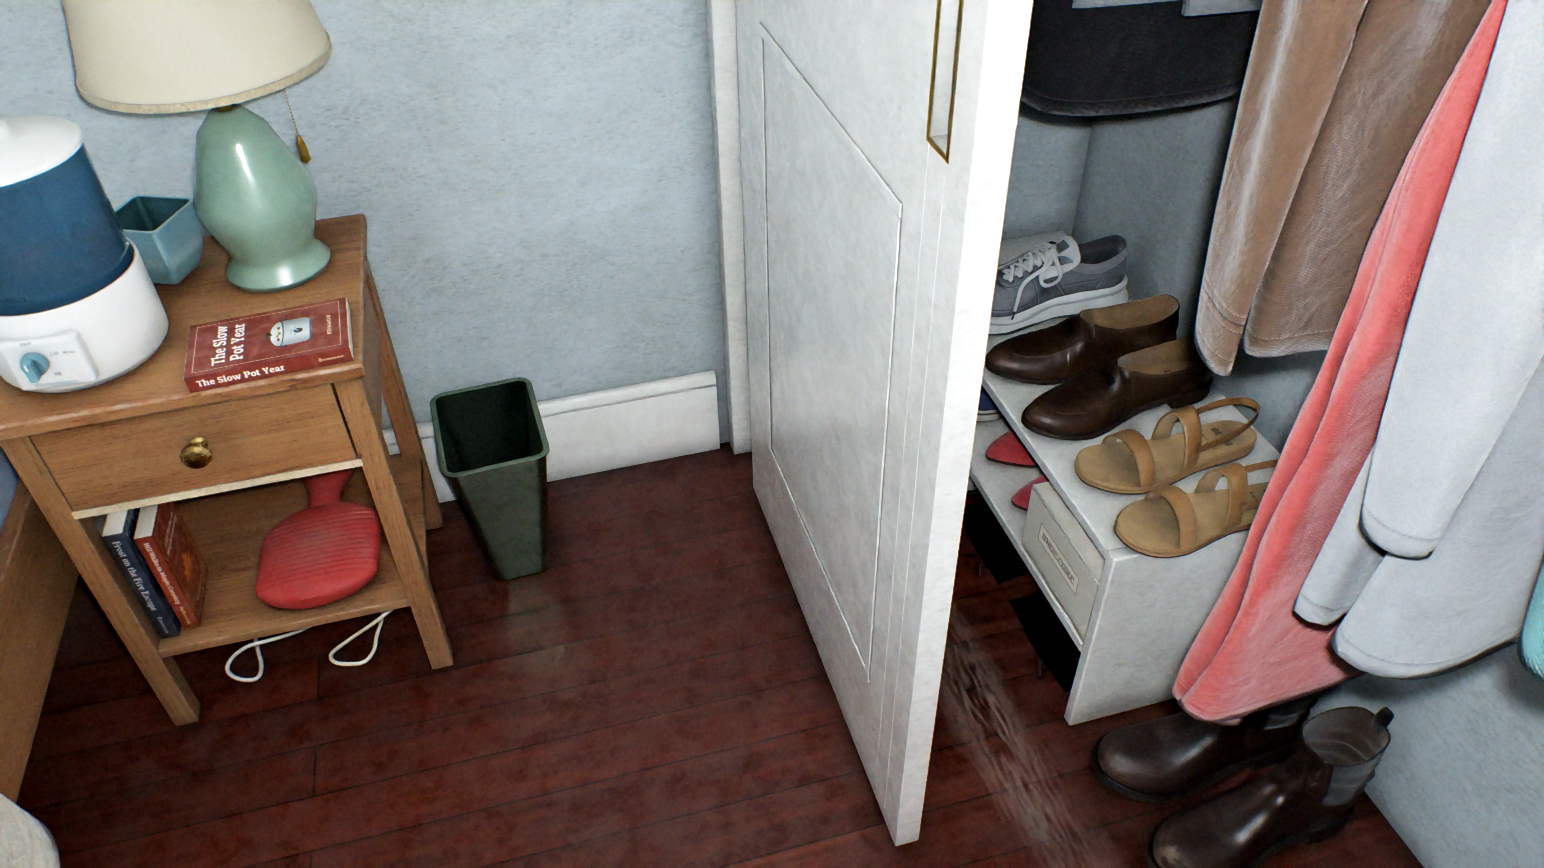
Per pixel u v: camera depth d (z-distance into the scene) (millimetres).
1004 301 1655
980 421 1792
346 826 1438
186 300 1354
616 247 1705
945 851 1395
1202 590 1407
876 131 958
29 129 1134
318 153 1491
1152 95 1082
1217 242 713
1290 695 872
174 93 1126
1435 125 557
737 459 1982
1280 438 1481
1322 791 1308
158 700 1599
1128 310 1625
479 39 1454
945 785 1468
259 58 1151
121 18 1088
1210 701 838
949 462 968
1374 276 624
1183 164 1576
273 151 1292
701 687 1599
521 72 1496
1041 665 1612
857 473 1230
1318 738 1361
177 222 1342
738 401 1914
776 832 1420
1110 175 1771
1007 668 1614
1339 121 624
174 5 1089
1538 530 609
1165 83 1078
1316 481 695
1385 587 639
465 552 1817
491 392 1727
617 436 1923
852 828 1422
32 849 1038
